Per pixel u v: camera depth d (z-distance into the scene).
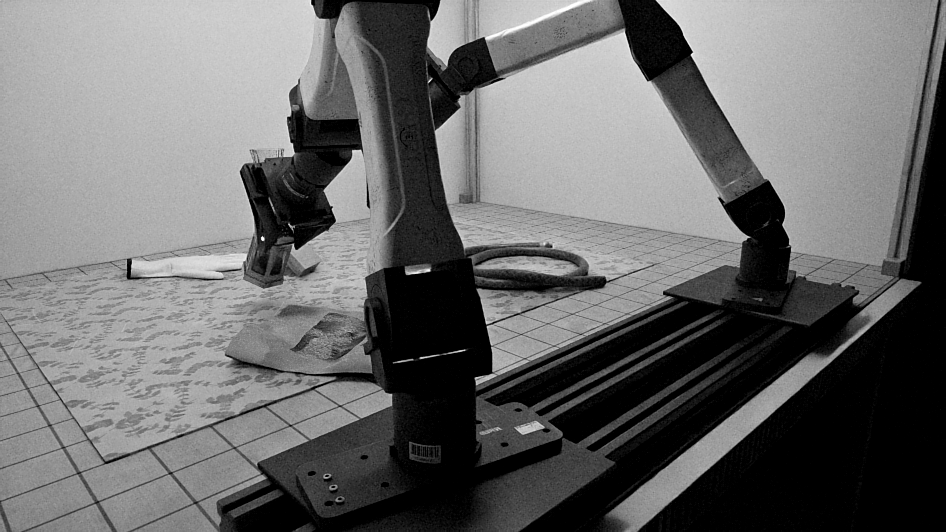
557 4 1.529
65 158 1.135
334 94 0.637
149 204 1.249
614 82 1.456
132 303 0.960
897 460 1.781
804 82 1.168
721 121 0.818
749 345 0.716
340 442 0.508
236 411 0.628
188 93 1.261
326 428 0.600
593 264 1.154
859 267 1.129
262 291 1.013
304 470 0.453
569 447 0.498
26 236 1.116
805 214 1.210
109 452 0.557
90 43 1.130
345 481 0.440
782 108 1.204
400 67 0.453
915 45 1.037
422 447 0.441
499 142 1.755
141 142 1.218
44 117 1.102
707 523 1.181
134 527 0.464
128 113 1.193
